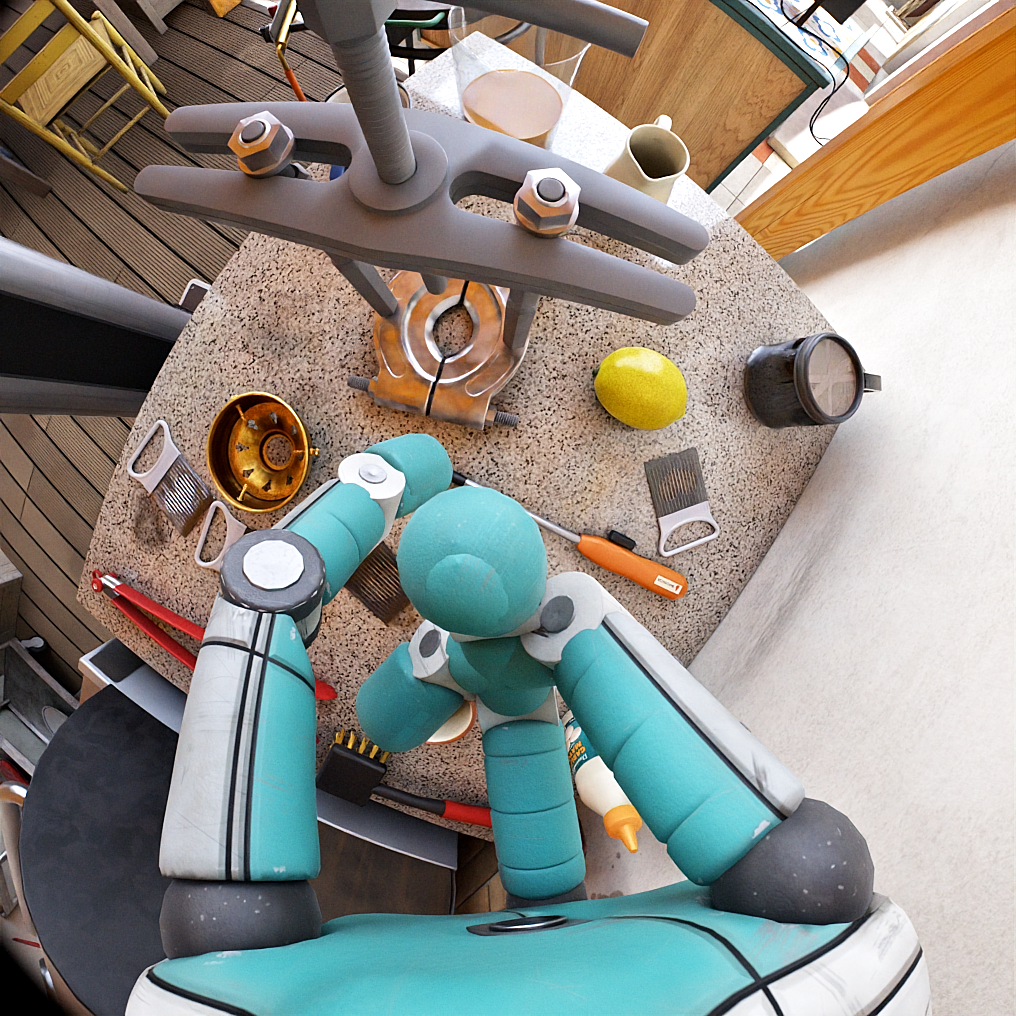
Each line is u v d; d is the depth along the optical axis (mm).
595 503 401
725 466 436
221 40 733
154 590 284
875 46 1557
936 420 342
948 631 229
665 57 690
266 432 306
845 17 454
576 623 61
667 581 406
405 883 309
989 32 210
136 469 270
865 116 465
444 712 74
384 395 315
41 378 316
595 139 361
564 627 61
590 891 311
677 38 624
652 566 403
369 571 346
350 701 353
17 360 261
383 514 80
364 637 353
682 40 624
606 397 345
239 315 291
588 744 351
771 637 381
